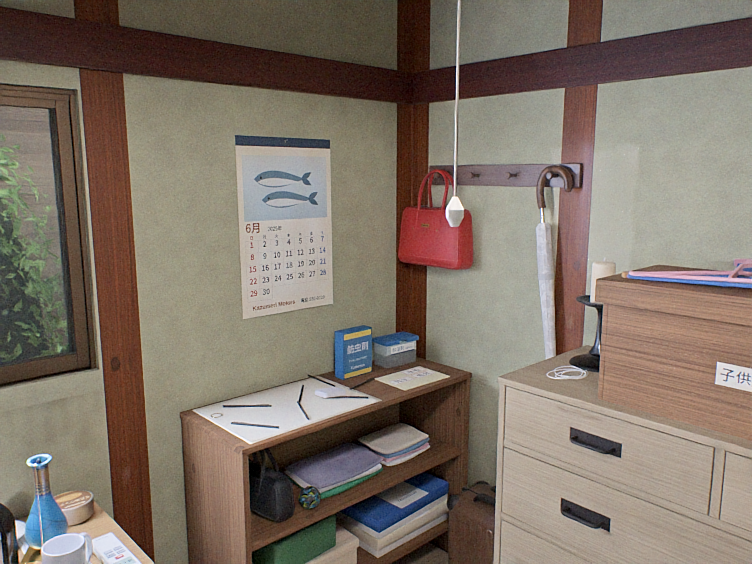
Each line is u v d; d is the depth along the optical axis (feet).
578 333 6.303
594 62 5.793
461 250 6.915
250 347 6.444
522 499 5.241
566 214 6.249
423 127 7.502
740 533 4.008
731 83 5.057
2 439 4.982
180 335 5.901
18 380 5.129
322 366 7.133
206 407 6.075
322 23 6.559
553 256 6.418
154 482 5.907
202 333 6.053
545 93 6.274
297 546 5.931
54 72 4.911
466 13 6.866
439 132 7.338
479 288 7.168
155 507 5.946
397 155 7.517
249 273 6.293
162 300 5.737
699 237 5.365
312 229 6.765
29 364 5.140
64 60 4.884
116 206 5.349
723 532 4.084
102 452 5.536
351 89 6.835
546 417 4.974
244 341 6.386
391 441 7.083
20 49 4.676
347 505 6.129
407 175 7.673
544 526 5.110
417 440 7.132
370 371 7.153
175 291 5.812
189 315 5.938
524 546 5.283
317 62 6.489
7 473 5.038
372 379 6.884
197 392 6.096
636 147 5.670
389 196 7.519
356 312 7.387
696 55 5.155
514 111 6.561
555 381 5.135
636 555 4.548
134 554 4.621
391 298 7.757
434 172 7.216
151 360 5.737
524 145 6.519
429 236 7.114
